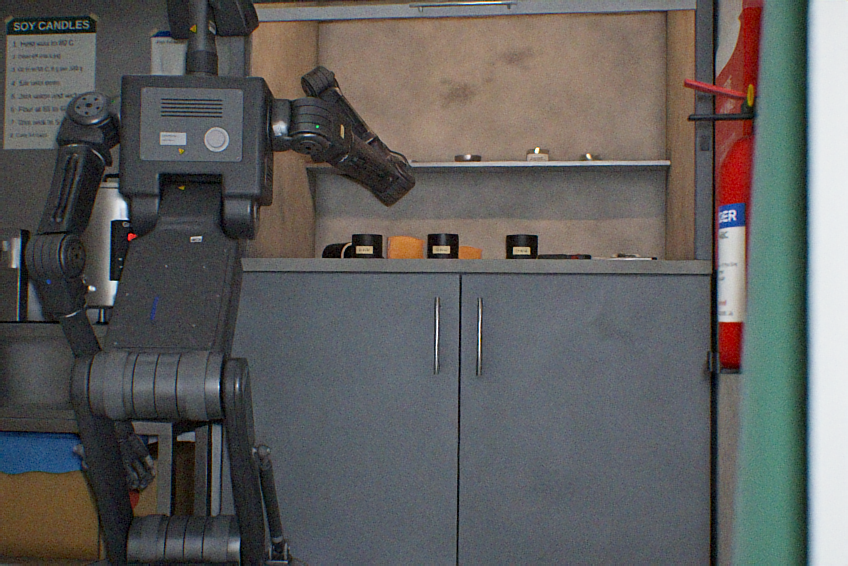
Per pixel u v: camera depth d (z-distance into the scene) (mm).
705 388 2117
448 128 2947
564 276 2167
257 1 2322
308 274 2244
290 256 2720
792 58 681
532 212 2903
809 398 659
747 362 695
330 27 3007
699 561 2105
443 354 2196
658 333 2135
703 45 2145
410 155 2959
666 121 2848
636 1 2189
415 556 2187
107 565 2049
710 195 2131
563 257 2314
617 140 2878
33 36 3165
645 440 2130
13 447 2540
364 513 2206
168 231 1899
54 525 2522
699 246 2130
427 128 2955
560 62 2909
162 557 1920
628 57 2883
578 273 2175
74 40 3146
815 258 389
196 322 1758
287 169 2683
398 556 2192
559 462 2153
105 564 2057
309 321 2240
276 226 2584
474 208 2927
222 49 3079
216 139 1931
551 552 2147
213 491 3031
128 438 2049
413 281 2211
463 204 2932
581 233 2882
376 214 2966
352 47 2996
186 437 3049
